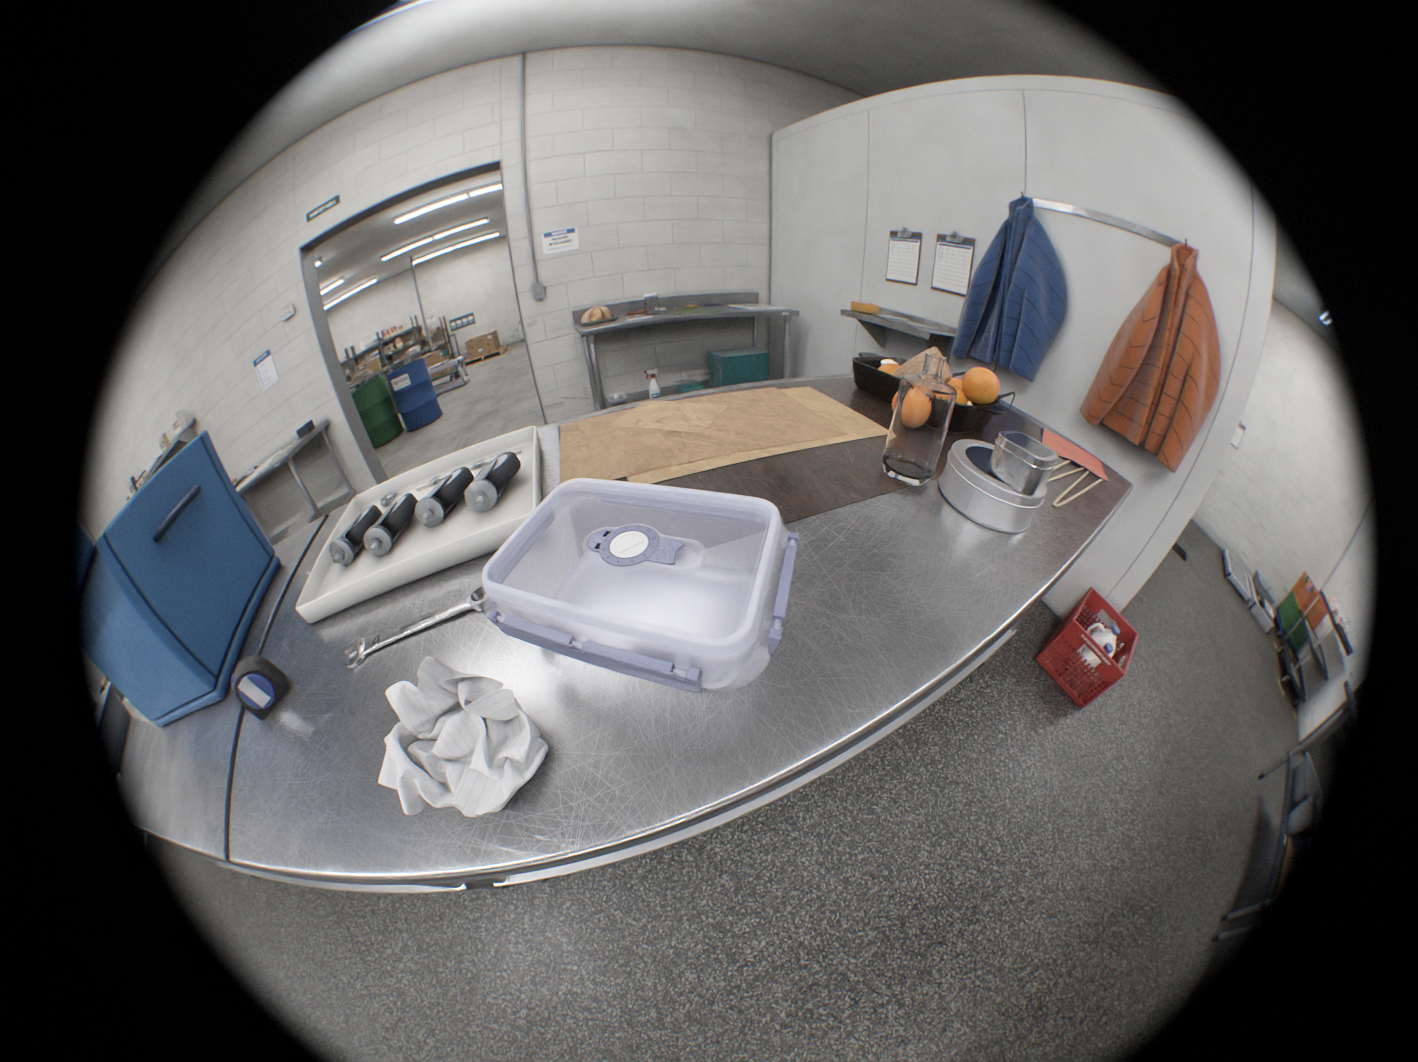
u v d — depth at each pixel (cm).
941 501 43.4
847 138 111.0
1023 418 74.4
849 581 33.5
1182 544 169.4
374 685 23.7
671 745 22.8
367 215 85.5
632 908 66.2
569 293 198.7
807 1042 33.2
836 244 172.0
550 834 17.6
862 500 43.1
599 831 18.1
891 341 175.3
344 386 156.8
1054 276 73.5
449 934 47.2
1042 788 78.4
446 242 452.6
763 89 115.7
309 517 169.3
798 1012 41.6
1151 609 124.6
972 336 118.5
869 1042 29.8
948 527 39.4
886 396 68.0
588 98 93.1
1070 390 95.4
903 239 130.5
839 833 81.7
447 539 38.7
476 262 614.1
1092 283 63.3
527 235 156.1
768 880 73.1
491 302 713.8
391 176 71.6
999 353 110.2
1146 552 81.4
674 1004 44.4
